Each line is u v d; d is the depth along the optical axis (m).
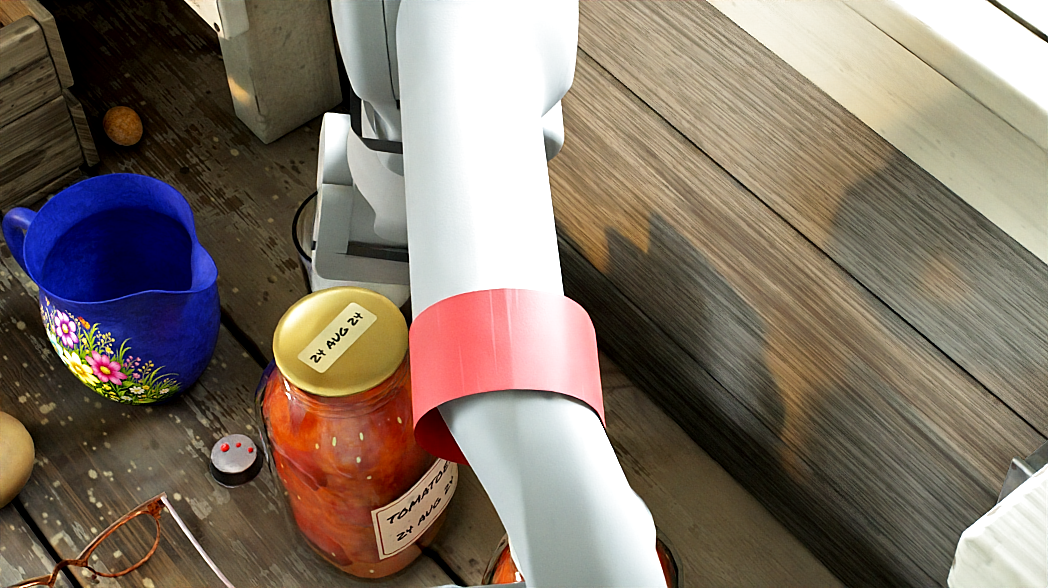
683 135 0.932
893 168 0.793
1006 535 0.302
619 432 1.043
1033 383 0.794
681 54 0.886
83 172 1.177
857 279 0.866
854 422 0.943
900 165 0.788
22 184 1.143
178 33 1.253
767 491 1.074
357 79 0.539
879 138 0.789
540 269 0.460
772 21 0.780
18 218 1.023
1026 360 0.789
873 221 0.828
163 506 0.978
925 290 0.824
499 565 0.992
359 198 0.736
